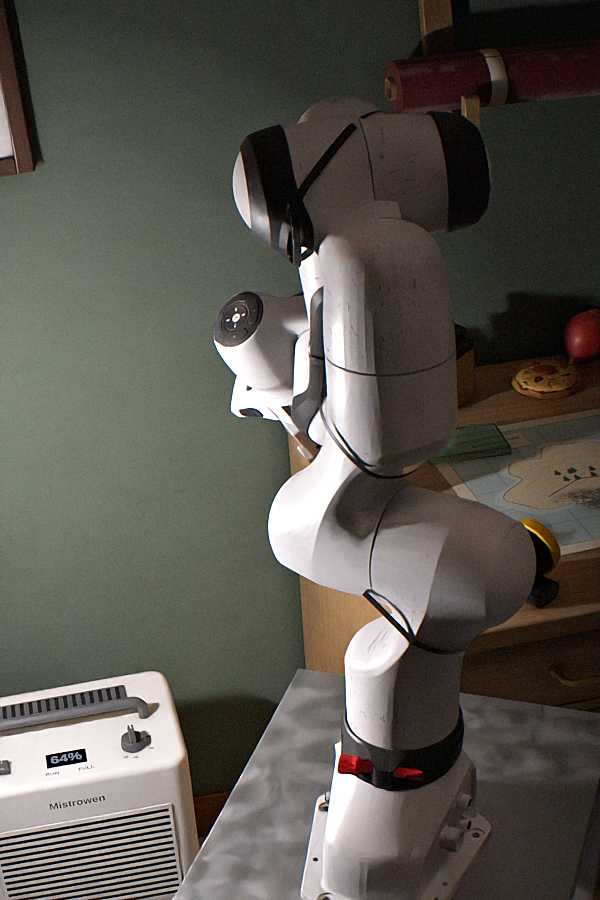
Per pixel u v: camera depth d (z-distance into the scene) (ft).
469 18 5.967
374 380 3.609
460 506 3.860
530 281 6.727
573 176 6.415
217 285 6.688
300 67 6.091
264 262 6.631
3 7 5.821
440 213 3.606
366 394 3.647
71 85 6.104
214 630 7.815
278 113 6.214
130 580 7.604
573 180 6.427
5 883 7.050
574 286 6.748
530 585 3.833
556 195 6.470
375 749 4.329
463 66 5.797
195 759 8.321
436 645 3.999
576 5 5.927
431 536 3.837
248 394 5.424
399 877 4.285
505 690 5.345
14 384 6.931
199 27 5.972
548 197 6.476
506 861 4.439
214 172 6.367
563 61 5.769
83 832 6.885
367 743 4.355
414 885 4.291
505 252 6.636
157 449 7.174
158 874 7.068
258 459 7.234
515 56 5.789
